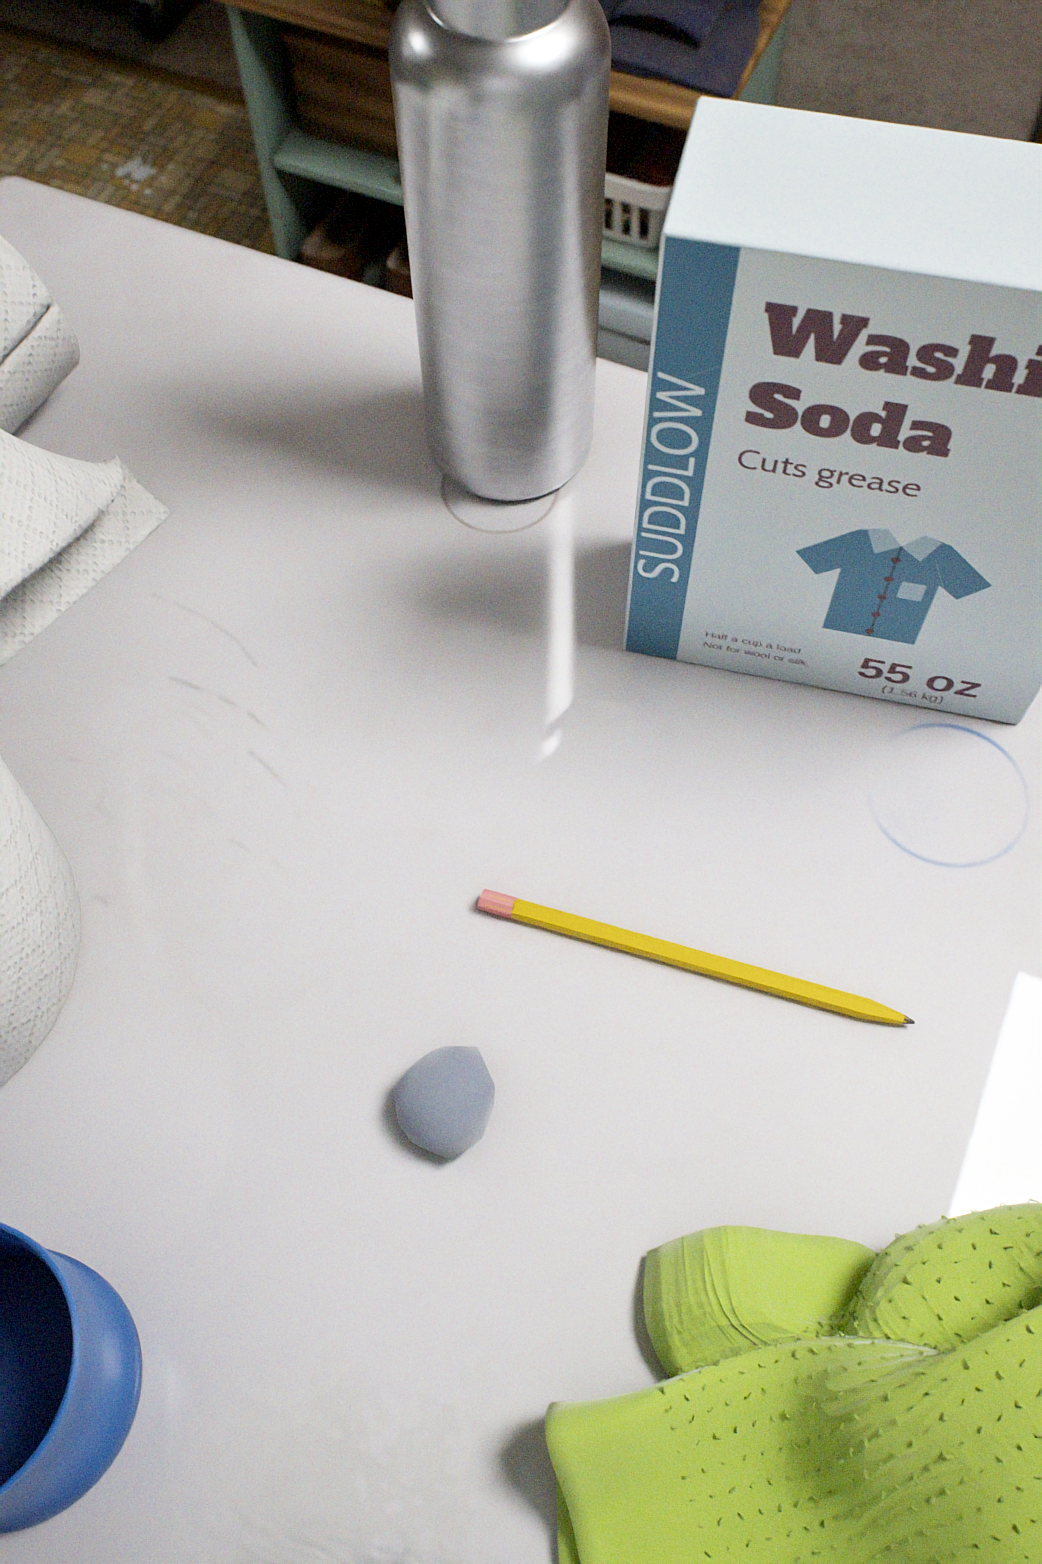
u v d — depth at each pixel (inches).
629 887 20.57
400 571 23.31
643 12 57.40
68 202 27.61
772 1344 17.19
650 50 57.71
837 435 17.25
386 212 74.93
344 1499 16.83
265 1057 19.43
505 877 20.67
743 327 16.11
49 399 25.18
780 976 19.62
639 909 20.41
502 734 21.82
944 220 15.23
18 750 21.77
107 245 27.03
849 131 15.93
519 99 17.18
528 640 22.64
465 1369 17.51
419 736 21.82
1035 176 15.55
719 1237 17.40
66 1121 19.04
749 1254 17.36
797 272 15.26
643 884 20.59
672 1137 18.85
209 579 23.27
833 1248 17.93
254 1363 17.57
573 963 20.03
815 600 20.19
